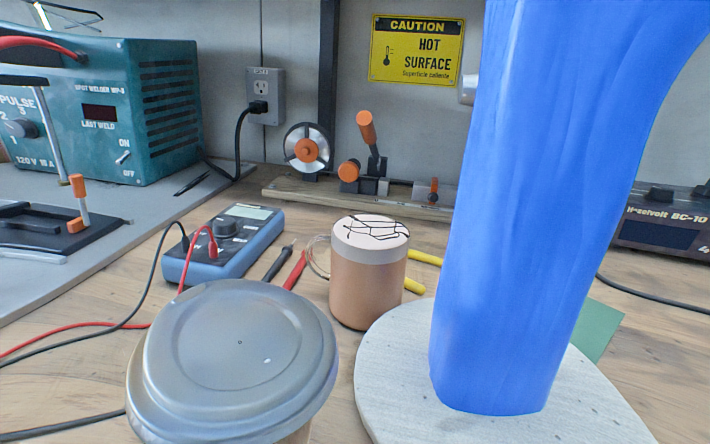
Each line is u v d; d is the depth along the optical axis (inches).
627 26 6.52
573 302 8.81
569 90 6.97
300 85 31.63
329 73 28.95
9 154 29.78
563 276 8.55
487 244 8.29
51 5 25.72
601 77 6.85
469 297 8.91
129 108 23.94
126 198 24.20
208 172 29.86
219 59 32.48
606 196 7.77
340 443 10.30
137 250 19.21
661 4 6.39
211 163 30.67
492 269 8.40
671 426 11.91
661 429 11.74
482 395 9.93
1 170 27.82
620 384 12.82
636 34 6.55
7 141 27.35
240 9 30.53
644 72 6.81
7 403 11.47
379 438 9.40
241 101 33.40
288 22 30.03
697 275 20.05
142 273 17.34
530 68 6.89
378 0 27.93
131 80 23.39
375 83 30.13
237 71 32.49
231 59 32.23
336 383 12.27
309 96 31.78
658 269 20.22
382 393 10.73
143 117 24.93
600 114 7.10
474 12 26.71
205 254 16.64
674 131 26.43
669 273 19.93
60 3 34.15
